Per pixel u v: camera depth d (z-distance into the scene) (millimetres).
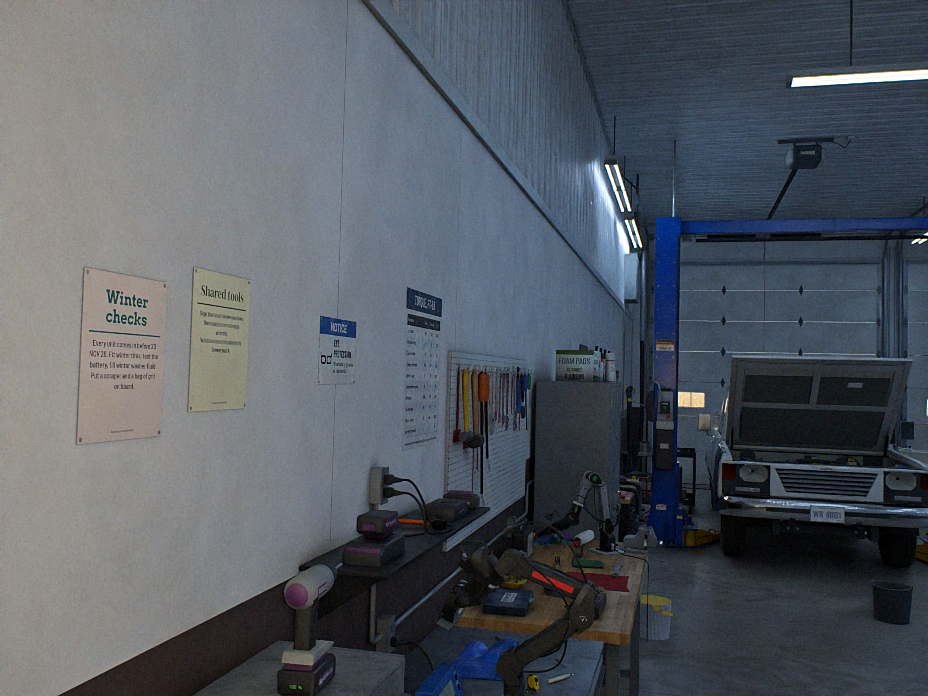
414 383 2928
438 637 2984
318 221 2141
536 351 5361
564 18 6251
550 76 5717
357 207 2395
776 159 10520
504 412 4342
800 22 6475
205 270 1635
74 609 1299
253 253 1821
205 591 1658
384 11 2522
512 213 4545
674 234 9442
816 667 5414
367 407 2496
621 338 12734
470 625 3237
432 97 3083
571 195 6863
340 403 2298
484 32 3785
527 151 4874
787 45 6924
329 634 2251
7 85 1155
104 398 1355
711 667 5361
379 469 2518
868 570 8295
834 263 14321
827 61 7263
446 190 3283
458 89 3418
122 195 1394
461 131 3487
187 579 1597
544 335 5660
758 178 11508
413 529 2587
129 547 1427
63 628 1277
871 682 5167
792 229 9197
